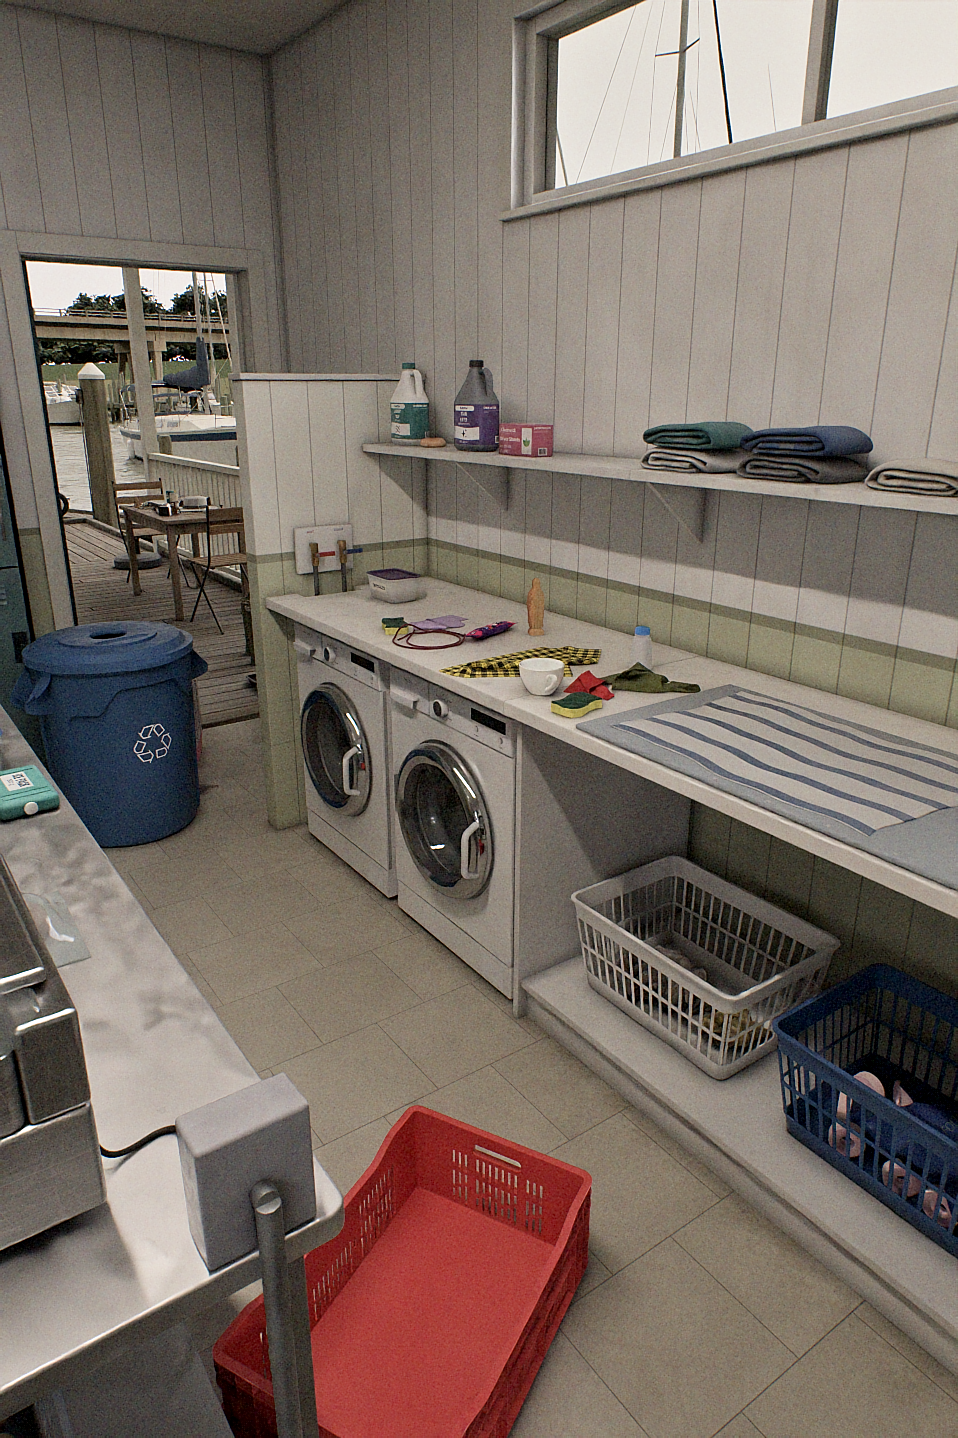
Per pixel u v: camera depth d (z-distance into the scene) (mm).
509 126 2777
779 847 2472
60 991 782
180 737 3466
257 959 2764
